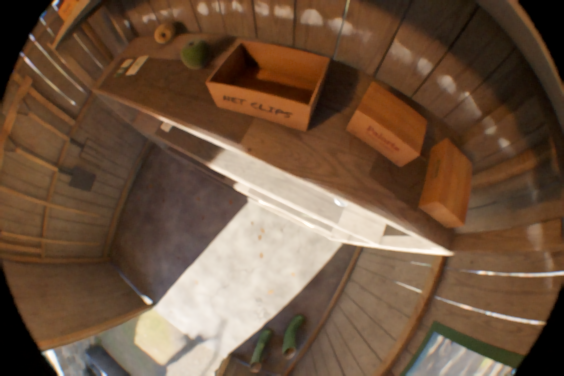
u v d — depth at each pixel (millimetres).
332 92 374
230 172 727
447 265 483
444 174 266
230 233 1582
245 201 1652
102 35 497
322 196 704
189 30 478
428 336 358
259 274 1497
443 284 452
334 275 1491
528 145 171
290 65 352
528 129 147
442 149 291
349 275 1362
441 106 360
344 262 1518
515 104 132
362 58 384
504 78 140
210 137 347
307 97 364
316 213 688
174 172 1720
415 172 330
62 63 339
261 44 314
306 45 427
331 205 695
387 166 333
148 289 1410
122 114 706
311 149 340
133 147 1500
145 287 1413
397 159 315
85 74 360
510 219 246
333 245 1557
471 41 151
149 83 399
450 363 992
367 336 694
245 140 345
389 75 388
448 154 277
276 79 377
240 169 730
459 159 275
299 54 315
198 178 1704
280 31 407
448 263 482
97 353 805
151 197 1655
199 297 1426
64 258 736
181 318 1354
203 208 1634
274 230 1592
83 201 1001
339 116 358
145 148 1651
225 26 435
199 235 1573
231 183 1129
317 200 700
